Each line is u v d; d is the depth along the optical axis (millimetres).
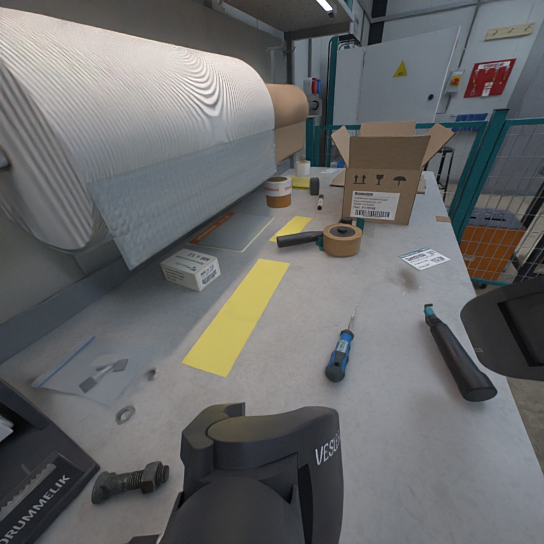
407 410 329
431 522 246
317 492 152
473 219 1674
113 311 521
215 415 175
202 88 397
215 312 502
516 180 3240
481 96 3223
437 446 295
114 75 281
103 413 348
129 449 310
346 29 1061
